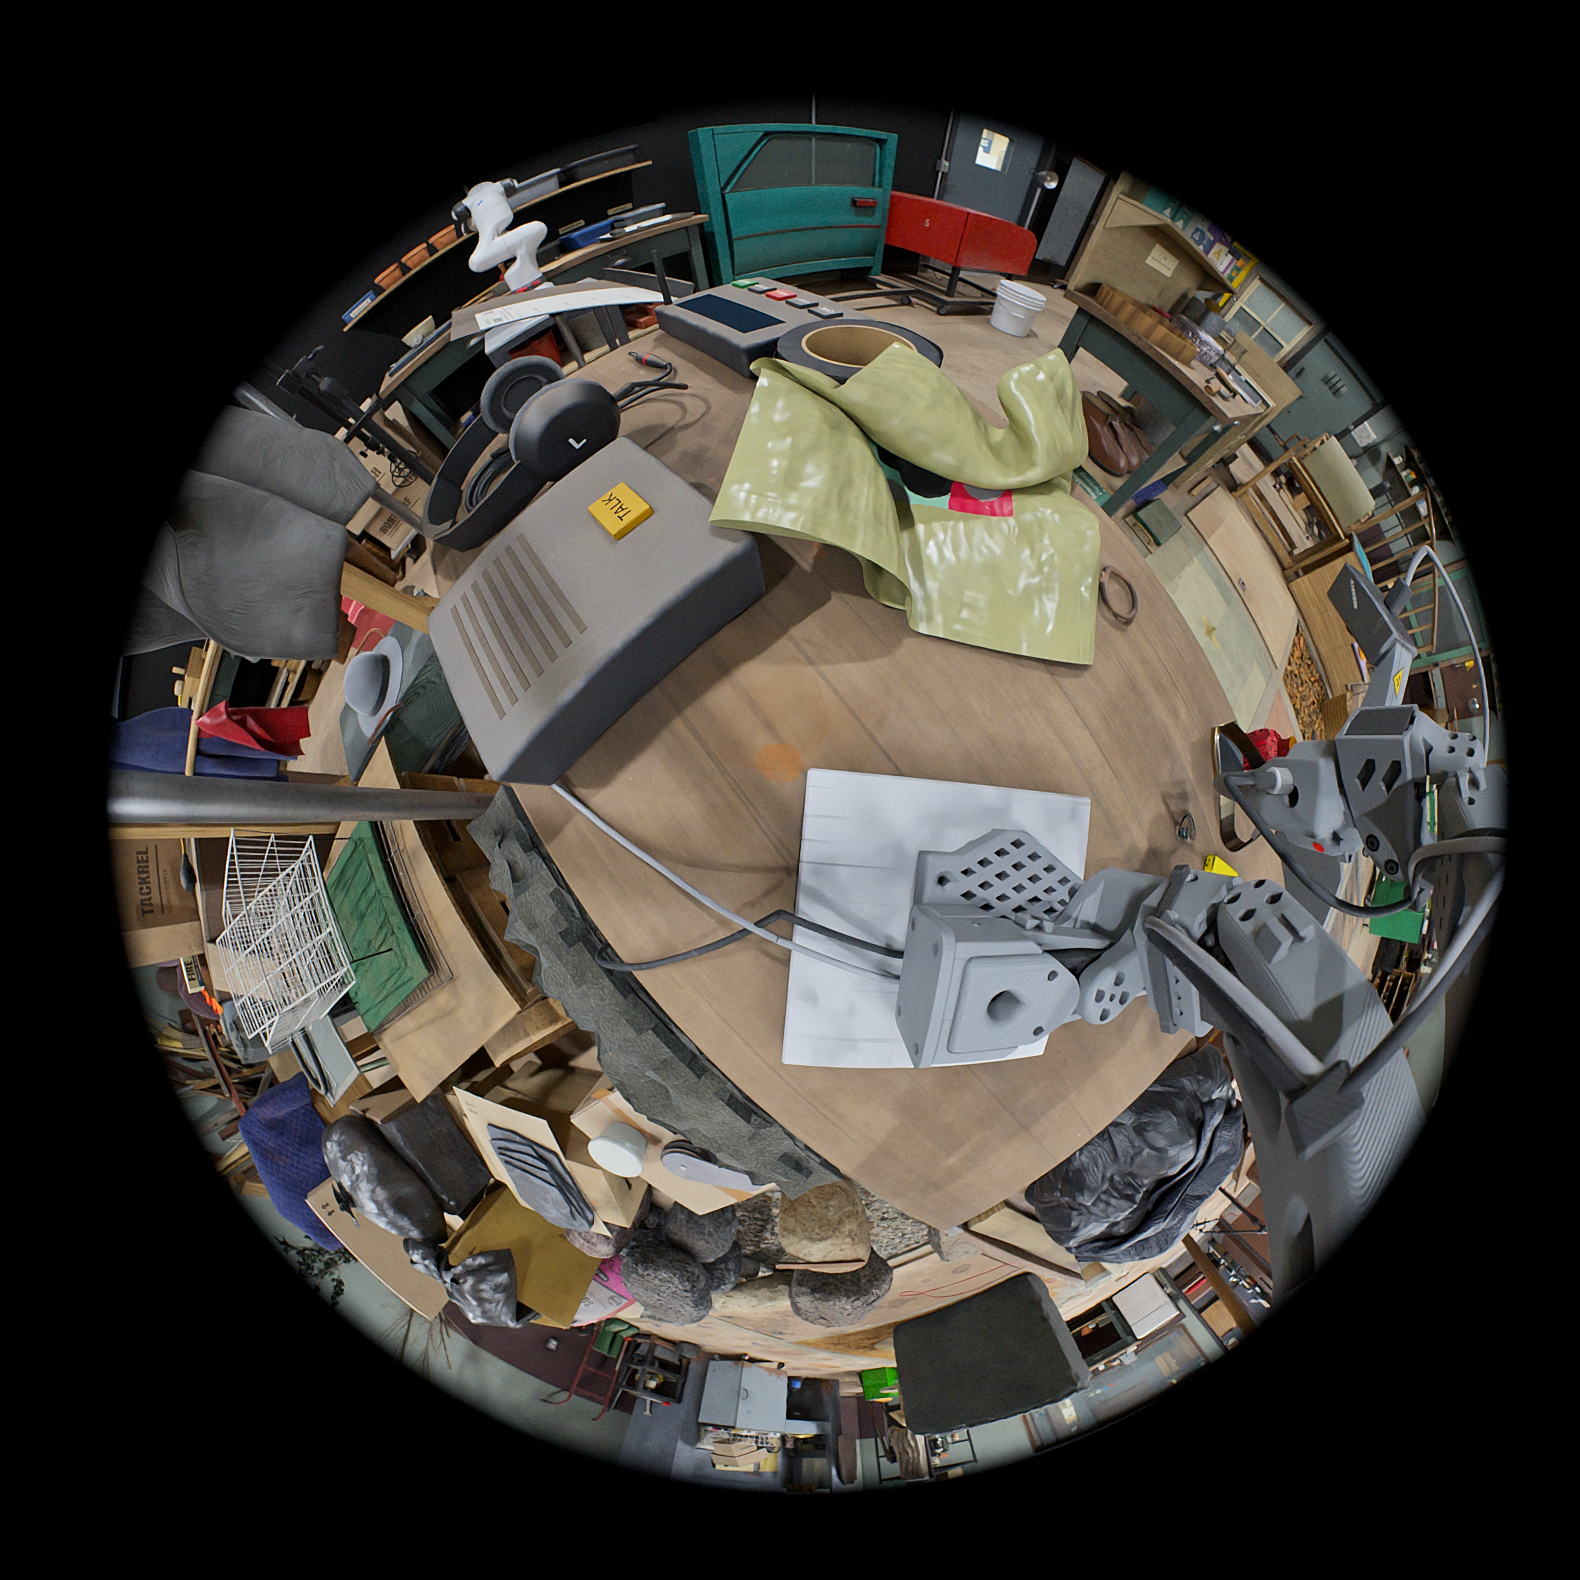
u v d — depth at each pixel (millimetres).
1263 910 53
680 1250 689
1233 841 155
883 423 139
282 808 125
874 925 178
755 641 201
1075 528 159
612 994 274
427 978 493
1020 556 182
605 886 197
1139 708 199
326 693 1074
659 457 205
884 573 196
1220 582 1074
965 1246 763
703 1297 546
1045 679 200
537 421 135
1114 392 1121
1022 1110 191
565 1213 546
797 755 199
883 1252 995
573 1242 558
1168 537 1036
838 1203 867
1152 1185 278
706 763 199
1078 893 155
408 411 586
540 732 148
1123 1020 192
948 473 168
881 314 1132
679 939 196
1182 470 933
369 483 189
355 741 657
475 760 1055
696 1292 538
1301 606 1036
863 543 151
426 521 172
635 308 851
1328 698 1069
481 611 146
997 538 186
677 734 199
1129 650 200
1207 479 1079
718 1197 574
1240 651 1063
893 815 179
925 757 198
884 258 1008
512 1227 520
